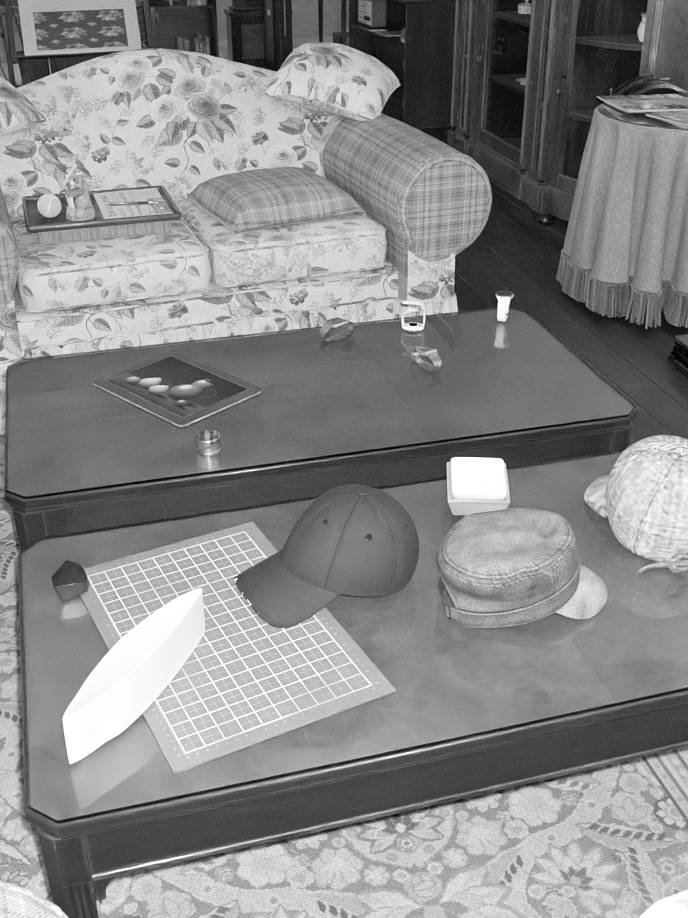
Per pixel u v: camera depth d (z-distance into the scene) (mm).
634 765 1818
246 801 1240
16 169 3235
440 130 6224
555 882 1608
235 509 1897
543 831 1694
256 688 1344
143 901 1581
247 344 2334
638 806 1738
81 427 1993
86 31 4892
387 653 1418
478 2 4893
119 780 1221
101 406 2070
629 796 1757
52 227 2882
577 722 1315
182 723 1290
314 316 3105
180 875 1623
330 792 1272
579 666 1393
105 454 1901
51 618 1486
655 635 1448
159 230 3010
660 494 1552
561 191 4403
